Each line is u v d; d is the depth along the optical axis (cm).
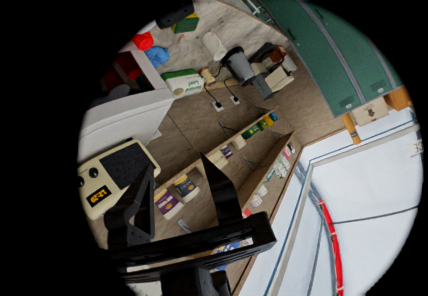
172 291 8.8
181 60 70.0
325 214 293.1
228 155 92.3
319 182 283.6
